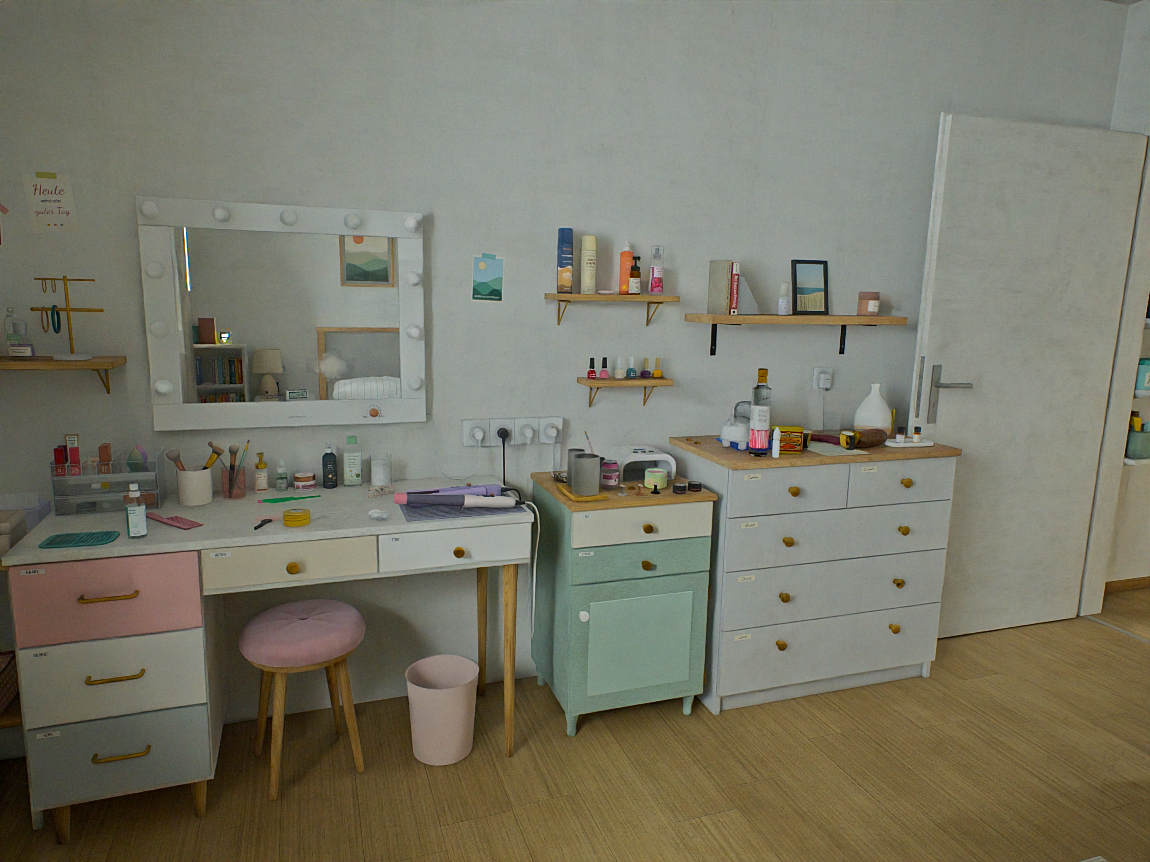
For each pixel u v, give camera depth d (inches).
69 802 74.23
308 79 87.16
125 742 74.26
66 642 71.07
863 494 101.47
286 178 88.13
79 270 83.12
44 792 72.69
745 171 107.03
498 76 93.91
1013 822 81.83
